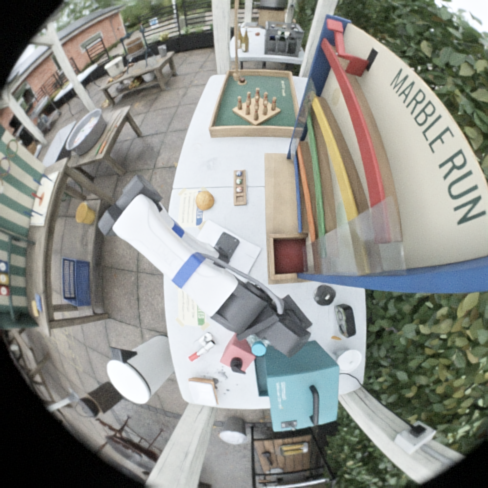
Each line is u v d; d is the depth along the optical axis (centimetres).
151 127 156.2
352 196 23.0
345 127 30.0
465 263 8.0
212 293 20.2
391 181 18.7
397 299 55.9
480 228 7.7
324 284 58.2
